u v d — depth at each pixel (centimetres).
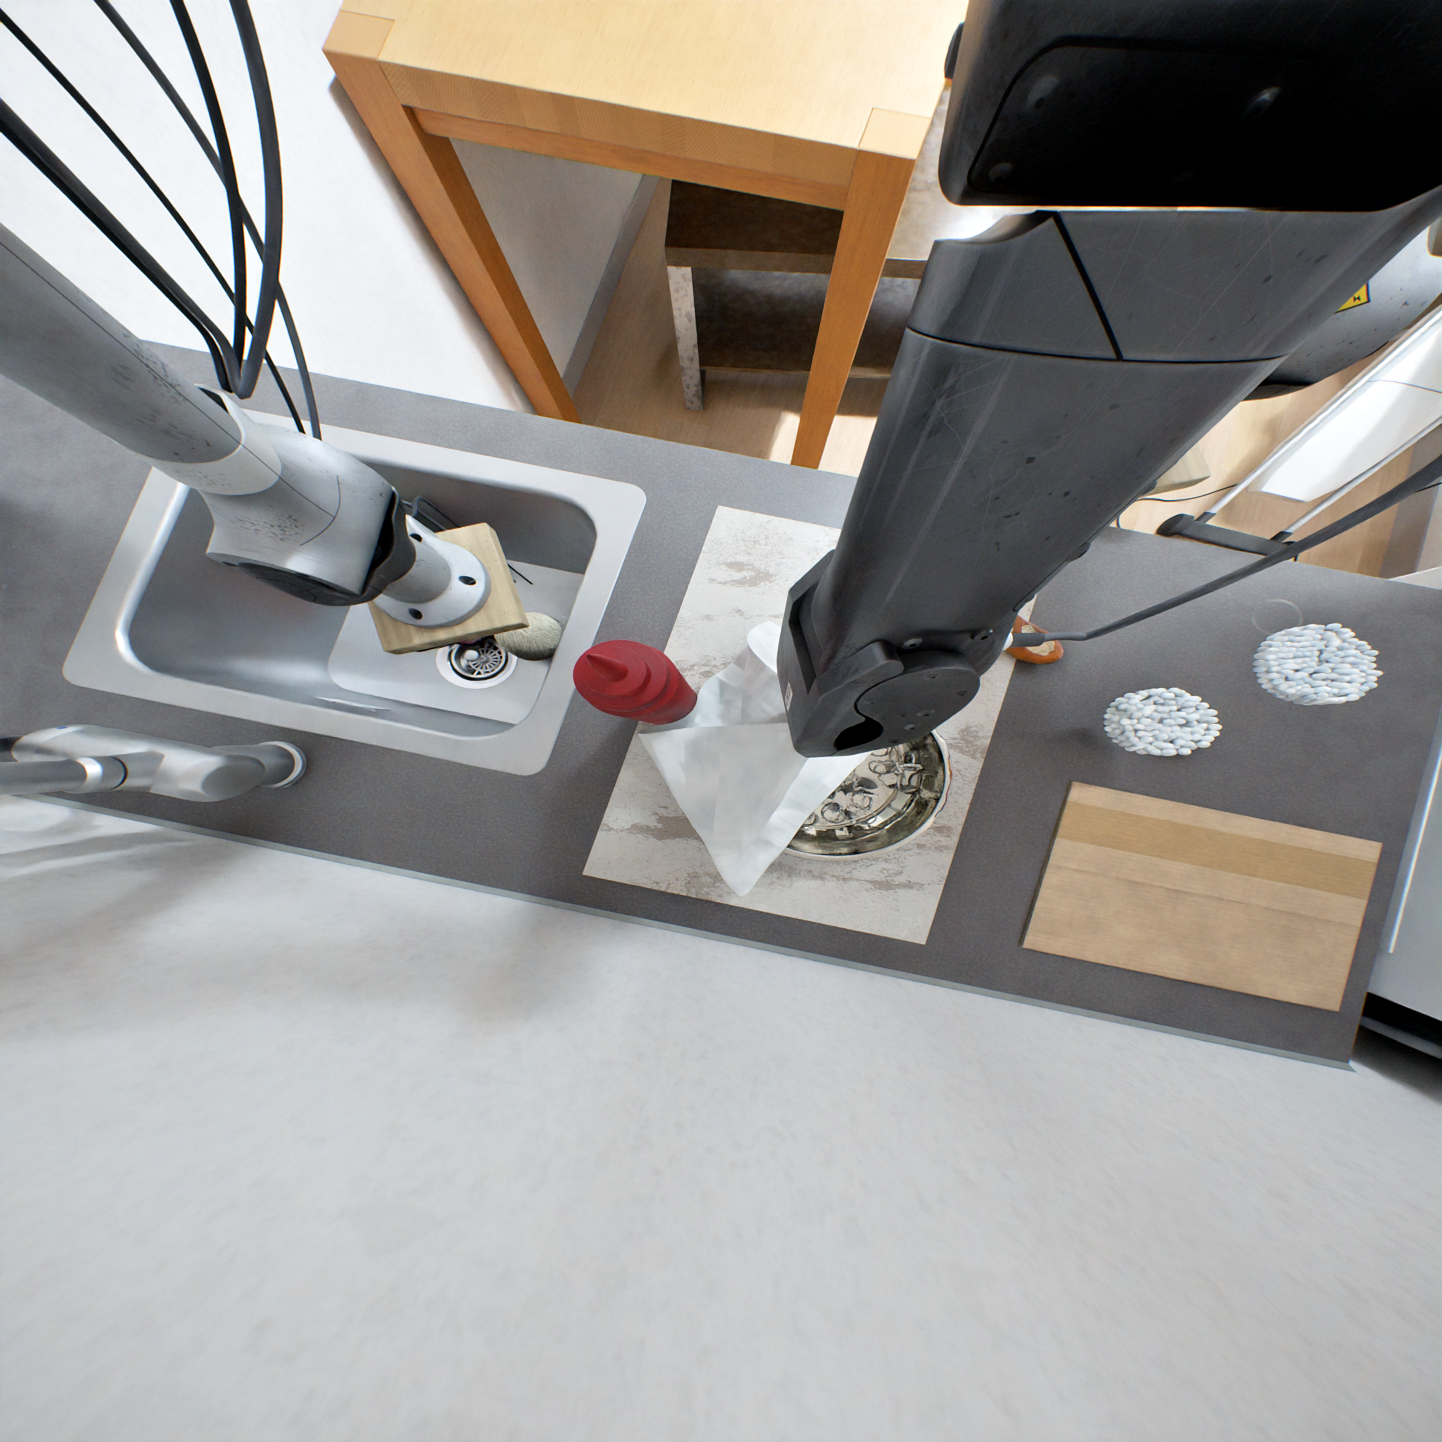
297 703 36.1
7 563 36.7
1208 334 5.2
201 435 15.9
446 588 32.6
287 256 60.8
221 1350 9.9
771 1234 14.5
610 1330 11.4
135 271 49.1
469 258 78.4
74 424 37.5
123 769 25.8
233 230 14.0
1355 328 23.7
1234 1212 18.9
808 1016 27.0
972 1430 11.0
